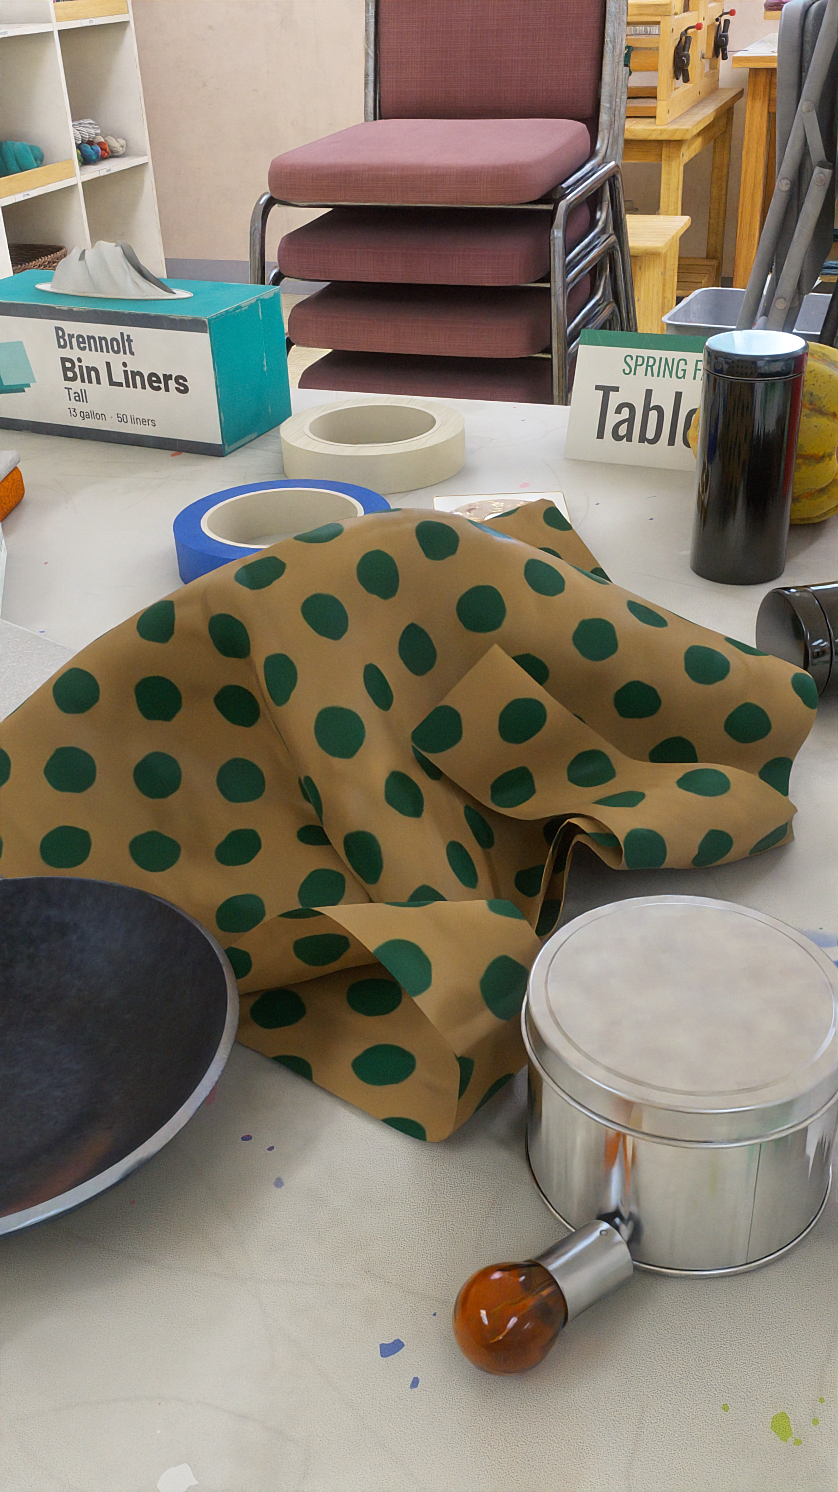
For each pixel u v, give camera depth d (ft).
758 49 10.500
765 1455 0.921
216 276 14.964
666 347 2.566
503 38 6.627
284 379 2.898
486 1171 1.141
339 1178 1.141
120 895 1.349
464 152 5.768
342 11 13.148
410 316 6.159
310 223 6.405
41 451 2.831
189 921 1.298
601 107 6.595
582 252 6.479
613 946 1.105
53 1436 0.953
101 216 13.946
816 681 1.726
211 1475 0.924
